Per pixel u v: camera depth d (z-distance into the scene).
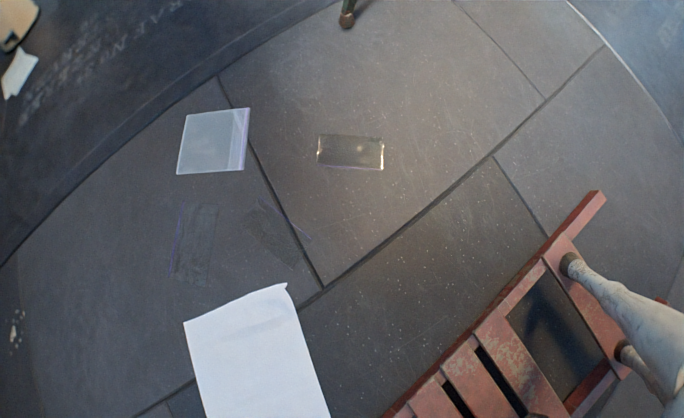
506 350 0.471
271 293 0.598
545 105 0.719
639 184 0.623
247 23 0.867
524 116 0.708
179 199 0.683
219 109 0.762
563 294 0.556
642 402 0.438
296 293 0.600
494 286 0.578
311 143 0.710
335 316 0.581
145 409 0.523
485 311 0.544
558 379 0.496
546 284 0.568
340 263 0.616
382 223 0.638
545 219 0.616
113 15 0.984
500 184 0.651
